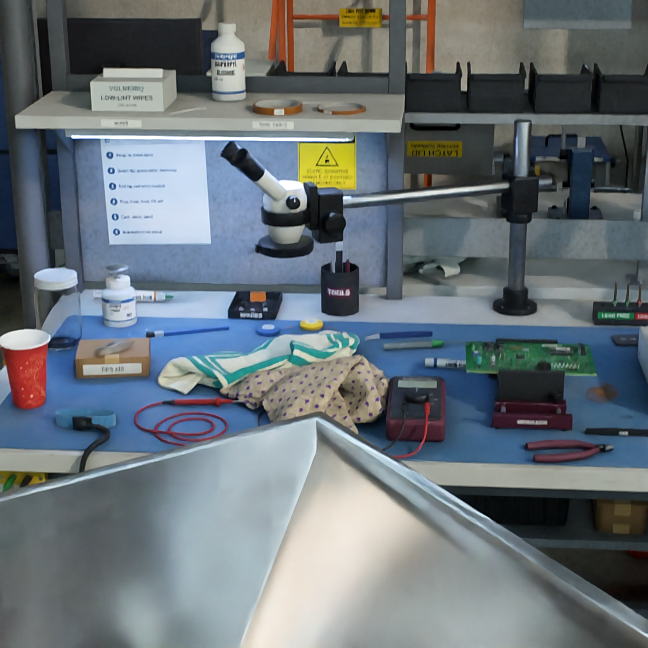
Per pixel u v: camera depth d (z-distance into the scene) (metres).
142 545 1.105
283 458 1.157
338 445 1.138
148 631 1.133
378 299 2.648
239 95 2.445
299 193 2.330
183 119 2.316
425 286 2.728
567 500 3.016
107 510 1.078
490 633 0.968
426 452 1.995
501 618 0.963
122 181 2.624
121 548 1.095
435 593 1.020
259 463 1.145
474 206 3.289
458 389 2.218
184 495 1.113
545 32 5.240
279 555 1.179
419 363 2.326
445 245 2.695
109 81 2.362
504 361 2.149
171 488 1.104
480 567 0.991
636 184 4.605
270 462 1.151
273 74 2.646
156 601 1.129
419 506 1.047
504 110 2.633
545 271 2.807
